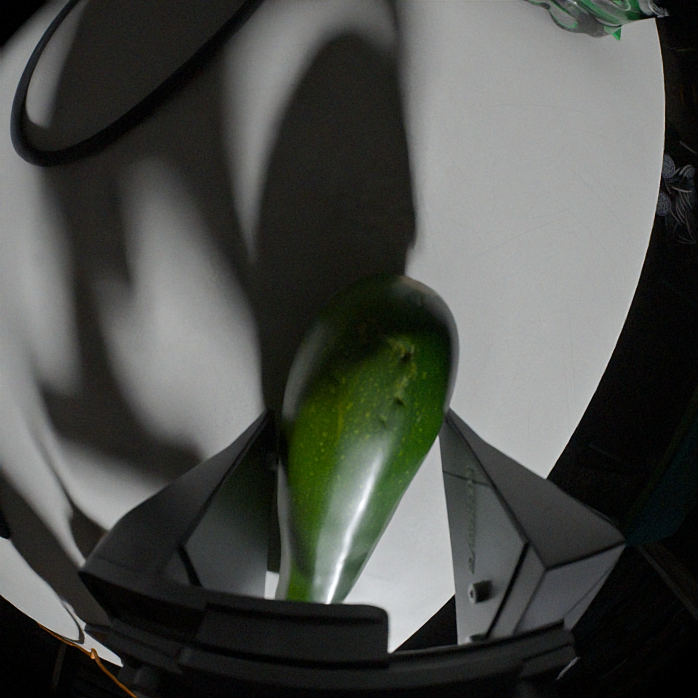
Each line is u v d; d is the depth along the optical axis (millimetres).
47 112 86
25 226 101
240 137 110
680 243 947
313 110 110
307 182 118
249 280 126
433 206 127
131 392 131
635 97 117
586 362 159
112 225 111
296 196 119
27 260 106
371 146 117
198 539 62
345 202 122
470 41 105
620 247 143
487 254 135
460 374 149
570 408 166
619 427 1200
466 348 146
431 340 87
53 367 122
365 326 87
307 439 96
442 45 106
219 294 126
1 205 94
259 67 101
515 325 146
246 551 85
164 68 94
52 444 132
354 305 91
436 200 126
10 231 99
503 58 109
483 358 148
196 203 115
